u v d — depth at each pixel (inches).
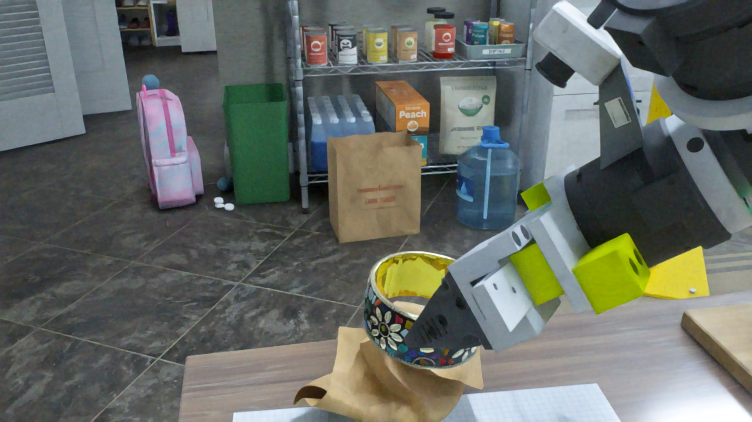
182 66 198.34
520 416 16.67
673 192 10.14
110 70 147.22
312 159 97.12
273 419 16.61
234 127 96.58
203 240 91.33
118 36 145.19
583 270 9.83
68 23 140.35
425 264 15.17
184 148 97.92
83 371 64.93
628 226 10.90
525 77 97.16
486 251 10.04
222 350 68.11
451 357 13.26
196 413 16.86
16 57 122.52
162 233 93.41
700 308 20.13
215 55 213.76
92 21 142.12
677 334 19.92
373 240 91.10
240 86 106.46
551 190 11.66
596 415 16.67
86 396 61.51
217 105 156.78
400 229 91.91
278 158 100.03
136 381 63.53
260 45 105.68
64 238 92.07
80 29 141.76
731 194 10.11
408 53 93.02
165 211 100.40
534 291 10.26
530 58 95.75
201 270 83.58
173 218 98.05
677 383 17.82
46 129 130.15
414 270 15.22
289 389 17.72
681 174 10.03
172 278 81.75
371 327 13.65
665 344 19.46
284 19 104.71
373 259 86.07
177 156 97.58
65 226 95.67
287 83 109.05
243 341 69.55
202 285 80.17
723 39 8.13
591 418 16.57
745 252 86.92
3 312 74.70
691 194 10.02
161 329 71.61
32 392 62.00
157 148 96.09
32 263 85.39
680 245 10.93
